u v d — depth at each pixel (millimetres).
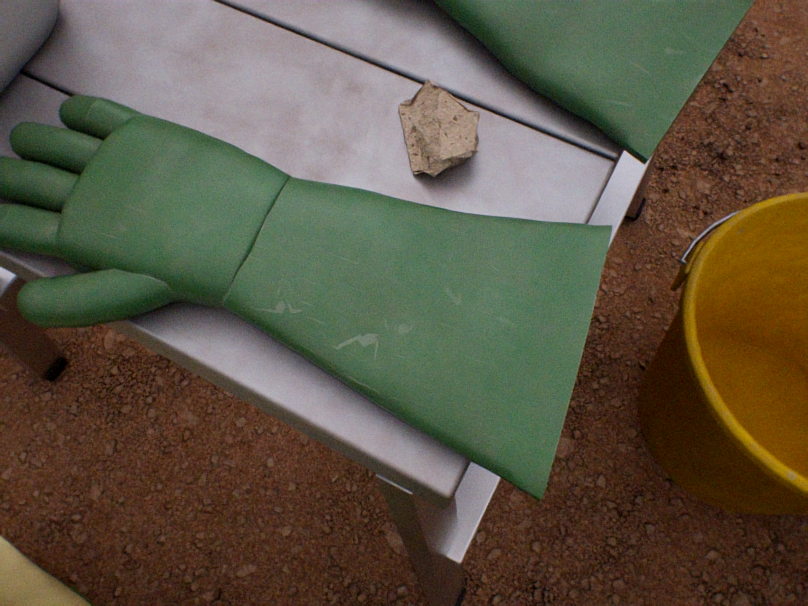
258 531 789
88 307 331
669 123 378
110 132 372
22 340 765
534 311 323
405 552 775
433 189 383
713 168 987
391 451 322
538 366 313
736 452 591
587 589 756
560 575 762
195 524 792
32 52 424
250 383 338
